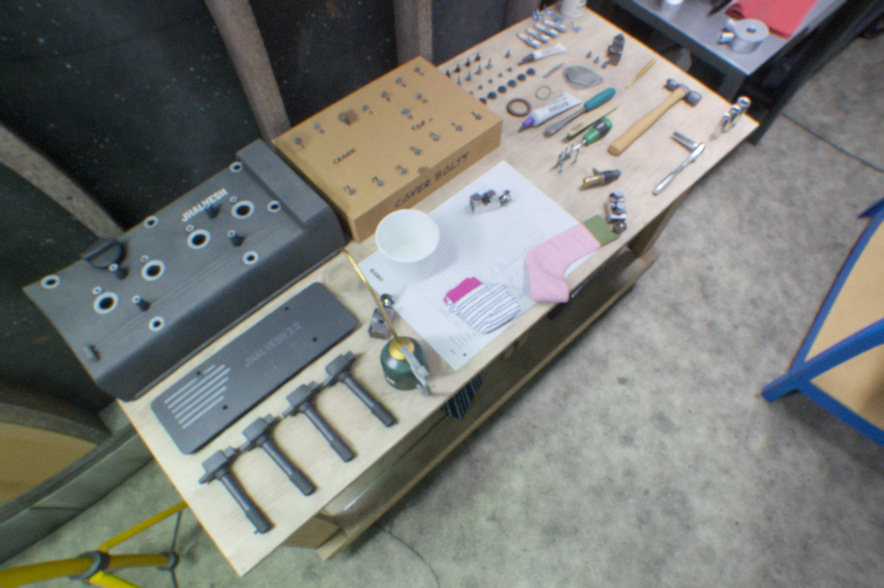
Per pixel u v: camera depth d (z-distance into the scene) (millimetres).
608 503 1627
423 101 1084
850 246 2087
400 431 880
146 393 882
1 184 869
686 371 1821
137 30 834
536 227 1062
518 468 1658
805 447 1728
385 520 1576
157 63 876
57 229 959
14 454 1187
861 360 1607
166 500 1563
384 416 869
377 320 941
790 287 1988
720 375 1821
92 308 832
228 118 1052
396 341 831
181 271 867
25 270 980
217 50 929
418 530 1569
